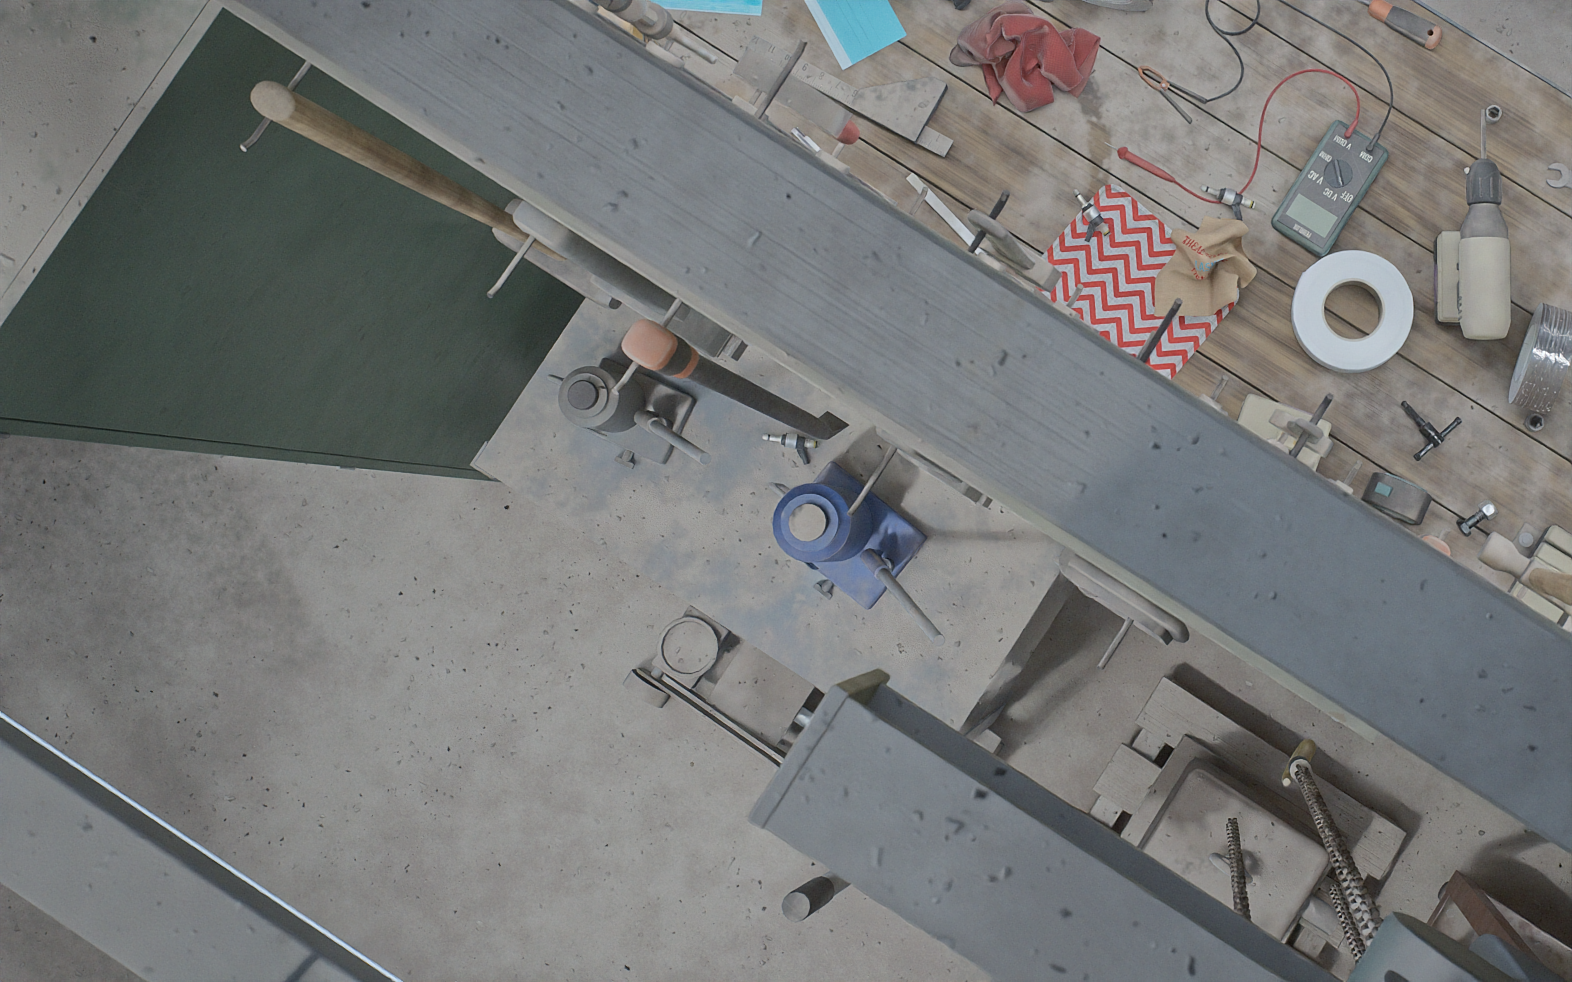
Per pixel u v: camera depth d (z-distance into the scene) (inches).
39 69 73.74
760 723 140.95
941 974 143.12
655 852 144.08
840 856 42.18
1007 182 113.05
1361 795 144.27
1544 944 137.95
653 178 52.38
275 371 94.08
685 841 144.15
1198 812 132.23
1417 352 111.96
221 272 84.58
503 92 52.63
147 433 86.99
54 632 145.87
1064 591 141.94
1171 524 51.40
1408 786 144.32
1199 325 112.03
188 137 76.72
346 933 143.59
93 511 146.75
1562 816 50.61
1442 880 143.64
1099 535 51.38
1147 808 139.92
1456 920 138.14
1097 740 144.75
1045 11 114.16
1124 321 112.07
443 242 102.66
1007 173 113.10
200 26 73.88
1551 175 112.96
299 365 95.95
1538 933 138.03
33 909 143.86
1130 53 113.78
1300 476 51.51
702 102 52.58
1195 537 51.37
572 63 52.70
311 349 96.13
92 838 52.18
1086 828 46.54
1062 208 112.88
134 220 76.62
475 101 52.61
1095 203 112.76
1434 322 112.13
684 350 67.86
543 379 115.97
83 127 73.51
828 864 42.17
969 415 51.71
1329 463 111.38
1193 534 51.37
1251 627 51.13
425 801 144.52
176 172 77.34
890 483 115.27
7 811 52.26
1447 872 143.69
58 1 74.00
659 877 143.90
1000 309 51.99
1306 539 51.35
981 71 113.70
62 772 52.74
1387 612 51.15
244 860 144.15
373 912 143.74
